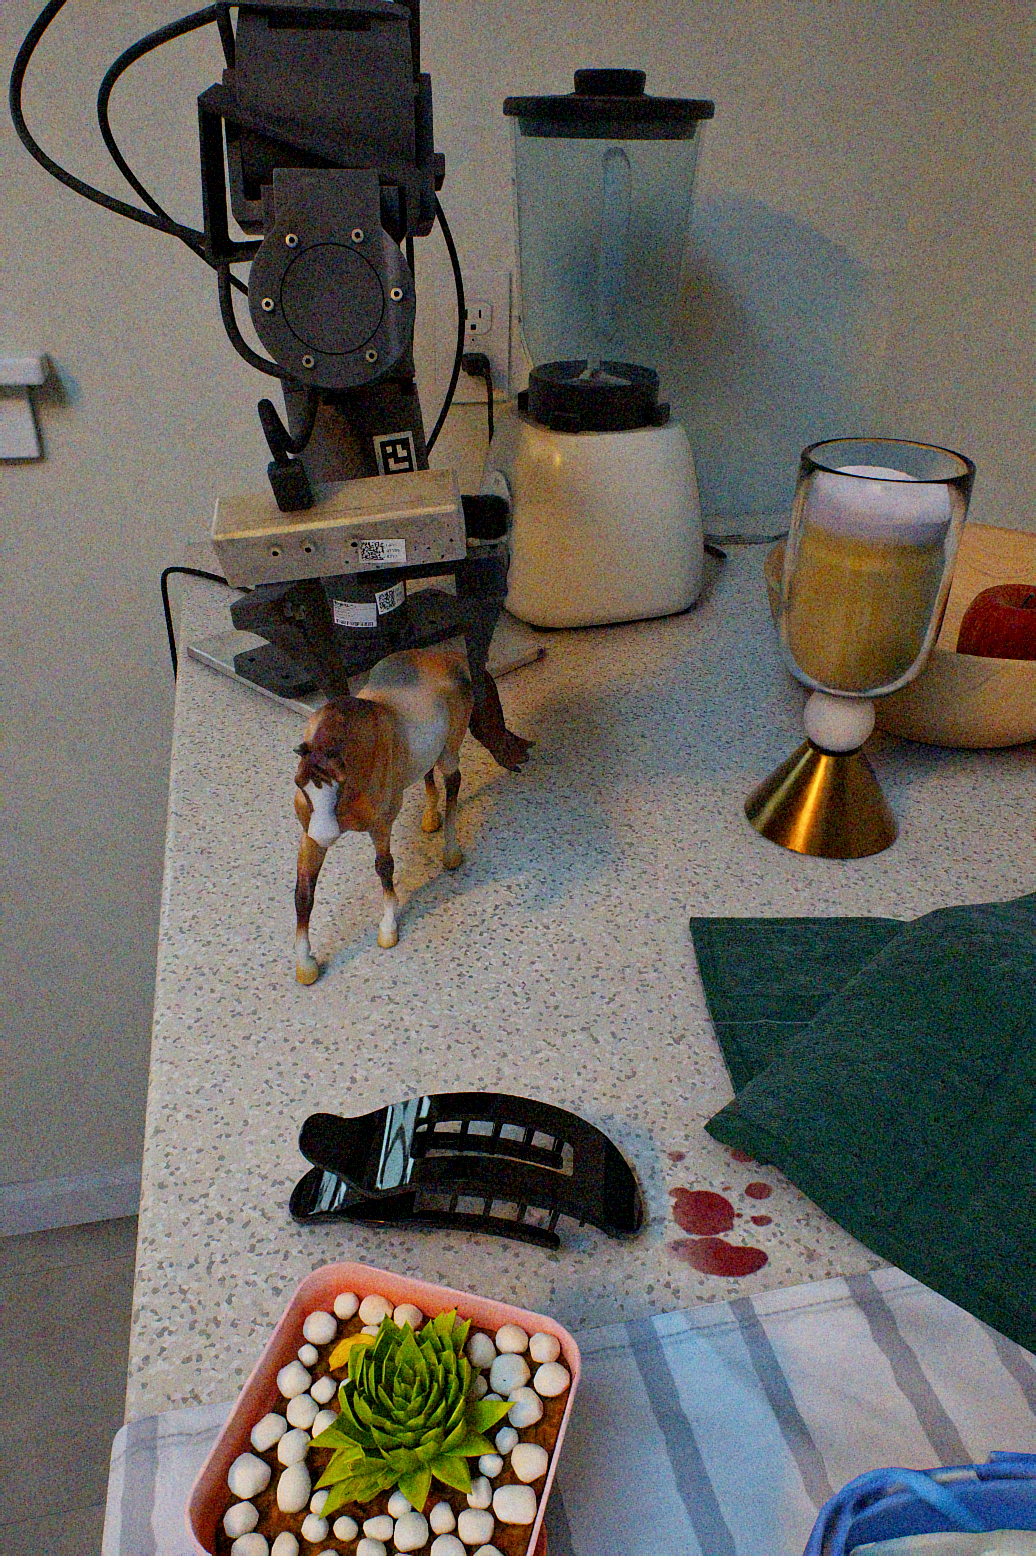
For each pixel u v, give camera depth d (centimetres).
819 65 99.9
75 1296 141.2
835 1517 22.3
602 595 89.4
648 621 93.5
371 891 60.9
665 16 95.5
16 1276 143.5
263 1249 41.9
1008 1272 41.0
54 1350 135.1
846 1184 43.5
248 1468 27.4
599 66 96.3
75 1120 142.6
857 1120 45.5
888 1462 35.6
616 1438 36.1
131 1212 151.2
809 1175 43.4
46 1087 139.0
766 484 119.0
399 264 38.8
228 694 80.8
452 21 92.4
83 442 102.5
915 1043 48.8
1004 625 76.9
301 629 49.9
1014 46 91.7
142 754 119.3
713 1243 42.3
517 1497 26.4
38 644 111.0
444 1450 26.9
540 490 86.3
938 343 105.4
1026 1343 38.8
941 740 74.0
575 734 76.5
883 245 109.0
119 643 112.7
